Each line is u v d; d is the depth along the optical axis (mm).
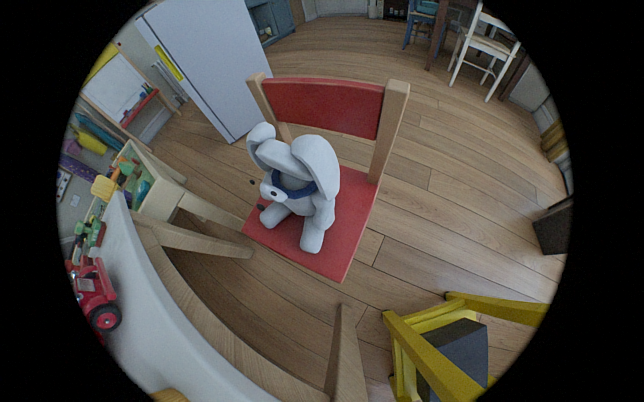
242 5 386
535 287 315
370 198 357
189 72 500
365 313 492
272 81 224
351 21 2158
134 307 88
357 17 2361
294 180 261
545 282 297
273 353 470
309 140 170
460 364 189
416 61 1120
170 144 1217
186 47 408
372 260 567
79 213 786
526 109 691
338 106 223
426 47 1286
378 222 620
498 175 575
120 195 185
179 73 474
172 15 270
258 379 97
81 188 779
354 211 352
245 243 679
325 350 455
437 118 785
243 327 528
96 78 496
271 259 632
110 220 152
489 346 300
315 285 565
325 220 262
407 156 715
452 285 459
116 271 110
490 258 451
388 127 209
